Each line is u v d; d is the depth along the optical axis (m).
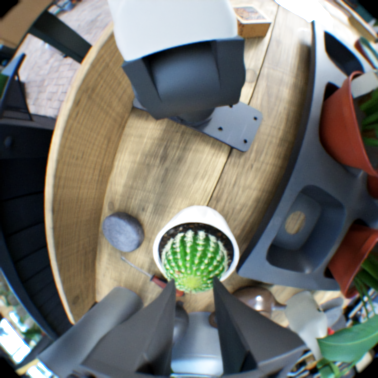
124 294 0.258
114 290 0.265
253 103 0.189
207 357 0.145
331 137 0.125
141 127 0.217
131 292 0.273
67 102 0.103
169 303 0.068
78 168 0.156
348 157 0.110
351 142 0.089
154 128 0.215
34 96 1.131
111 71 0.127
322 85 0.117
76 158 0.146
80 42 0.081
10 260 0.154
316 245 0.183
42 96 1.108
